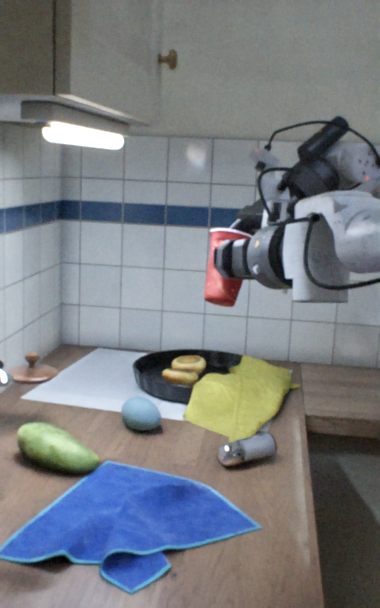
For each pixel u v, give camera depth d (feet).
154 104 3.909
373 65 5.279
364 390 5.118
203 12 5.370
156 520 3.103
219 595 2.605
